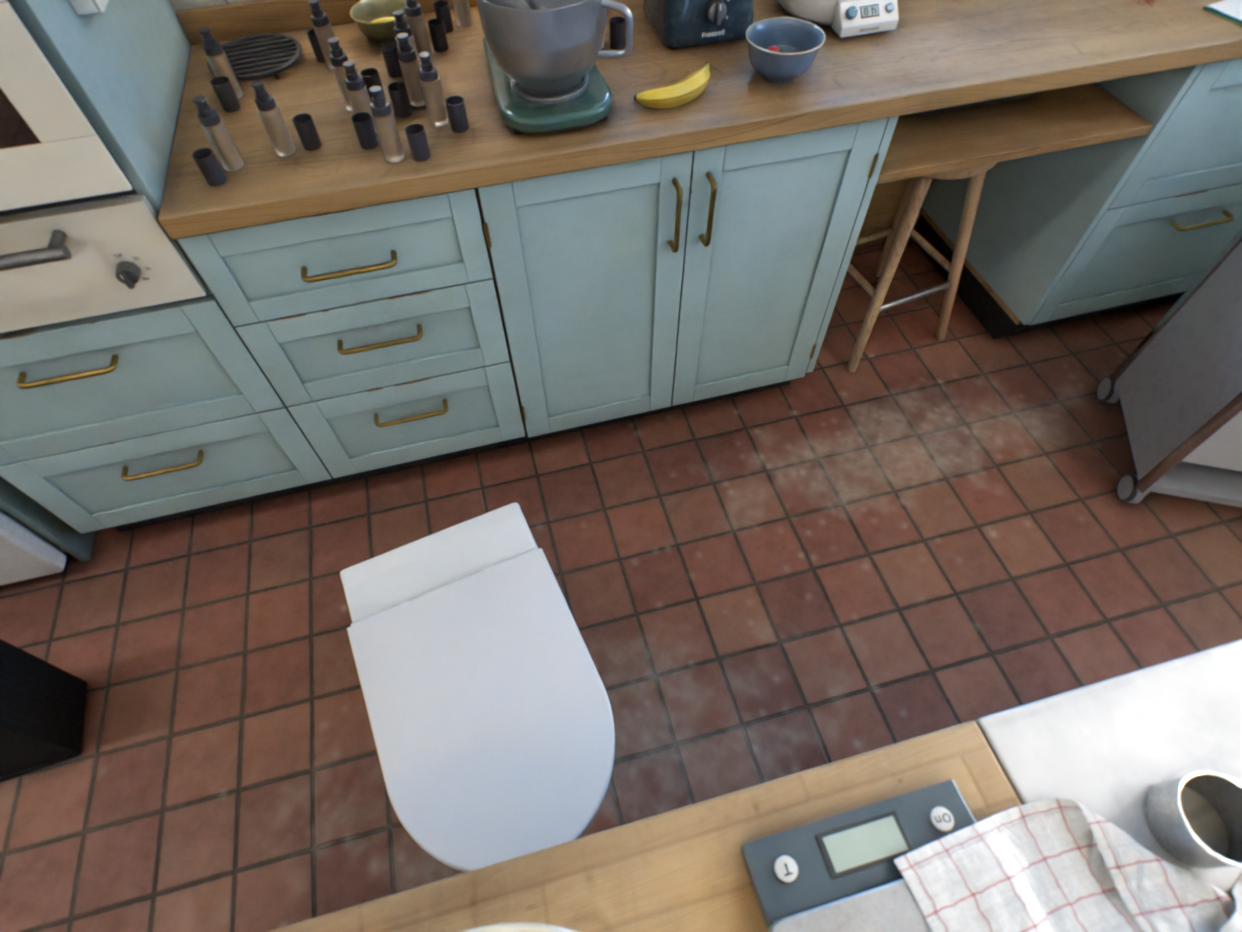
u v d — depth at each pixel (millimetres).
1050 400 1964
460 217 1215
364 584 1240
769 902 521
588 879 549
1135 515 1744
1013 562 1677
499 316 1424
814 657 1552
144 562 1725
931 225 2252
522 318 1445
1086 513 1751
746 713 1485
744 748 1444
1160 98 1448
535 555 1225
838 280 1604
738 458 1871
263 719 1499
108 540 1764
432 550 1276
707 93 1244
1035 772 587
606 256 1379
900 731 1457
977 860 524
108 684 1550
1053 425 1913
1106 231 1713
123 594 1676
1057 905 531
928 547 1705
